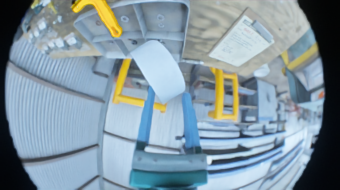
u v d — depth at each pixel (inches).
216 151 64.70
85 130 64.62
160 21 8.86
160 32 10.15
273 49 6.66
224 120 86.38
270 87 65.36
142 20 8.26
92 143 72.75
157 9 7.33
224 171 55.29
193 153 4.01
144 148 3.67
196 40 10.97
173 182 2.61
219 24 7.59
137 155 3.15
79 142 54.94
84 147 60.46
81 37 11.34
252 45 8.08
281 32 3.76
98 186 63.89
